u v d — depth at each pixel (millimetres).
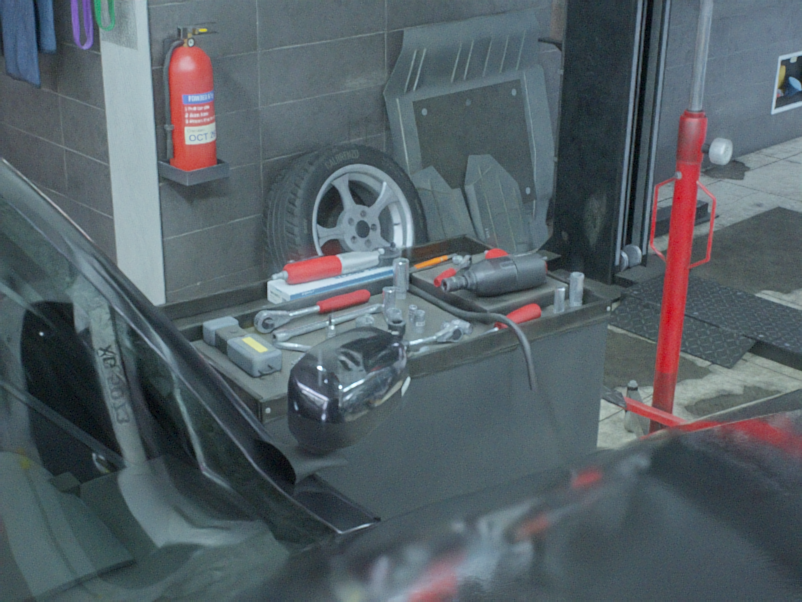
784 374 4209
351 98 4618
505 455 2381
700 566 323
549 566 383
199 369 1708
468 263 2545
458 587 401
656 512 410
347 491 2166
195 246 4309
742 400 4031
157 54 3978
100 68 4205
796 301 4815
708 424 747
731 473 435
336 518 1555
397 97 4775
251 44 4226
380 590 455
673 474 478
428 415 2223
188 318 2384
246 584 798
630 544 374
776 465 423
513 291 2441
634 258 4958
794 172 6457
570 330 2371
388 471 2209
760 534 335
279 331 2271
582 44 4671
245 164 4358
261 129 4363
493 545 461
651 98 4741
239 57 4206
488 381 2287
